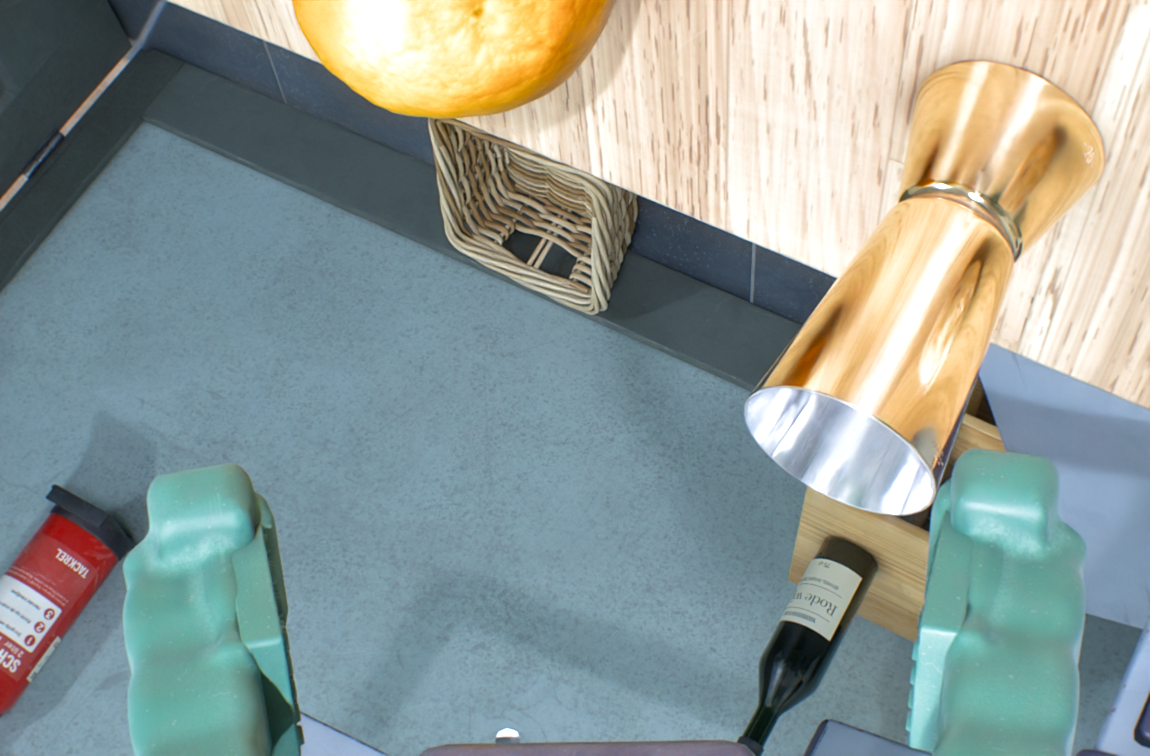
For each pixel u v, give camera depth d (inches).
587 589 82.28
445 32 12.39
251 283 92.94
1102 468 29.98
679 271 90.58
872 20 13.51
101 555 81.28
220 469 9.56
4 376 90.94
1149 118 12.74
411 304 91.49
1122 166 13.35
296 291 92.45
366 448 87.13
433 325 90.71
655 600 81.74
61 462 87.94
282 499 85.95
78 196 96.68
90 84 100.10
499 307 91.00
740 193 16.63
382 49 12.48
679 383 87.84
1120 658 78.55
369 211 94.02
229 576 9.09
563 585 82.48
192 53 99.48
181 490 9.38
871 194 15.49
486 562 83.39
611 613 81.56
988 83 13.08
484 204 93.72
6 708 78.82
